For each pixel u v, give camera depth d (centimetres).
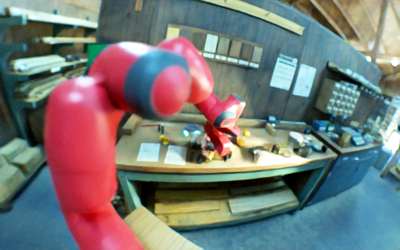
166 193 107.0
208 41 93.4
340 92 145.6
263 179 154.6
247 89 120.1
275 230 120.2
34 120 79.0
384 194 183.2
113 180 17.1
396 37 234.1
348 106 152.8
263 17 98.1
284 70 124.0
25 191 46.3
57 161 9.2
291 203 130.4
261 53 109.2
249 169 79.8
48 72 105.2
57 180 9.3
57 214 54.6
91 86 12.9
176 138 85.2
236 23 96.0
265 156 91.2
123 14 67.6
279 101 135.5
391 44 269.2
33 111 85.1
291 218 136.1
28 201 43.1
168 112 18.2
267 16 98.6
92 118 12.4
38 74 87.7
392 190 194.1
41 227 38.1
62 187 9.7
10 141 51.2
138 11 70.7
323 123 157.4
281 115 143.1
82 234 12.0
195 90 31.9
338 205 159.4
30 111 80.1
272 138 116.6
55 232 43.2
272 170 89.9
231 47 100.3
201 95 34.8
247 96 122.7
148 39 80.8
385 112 456.7
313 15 392.5
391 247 89.2
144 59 14.6
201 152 79.8
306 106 150.1
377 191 190.8
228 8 89.7
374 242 100.8
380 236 107.0
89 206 12.2
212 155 77.0
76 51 159.4
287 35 111.7
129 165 54.9
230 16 92.6
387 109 449.1
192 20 85.8
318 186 133.1
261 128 129.8
